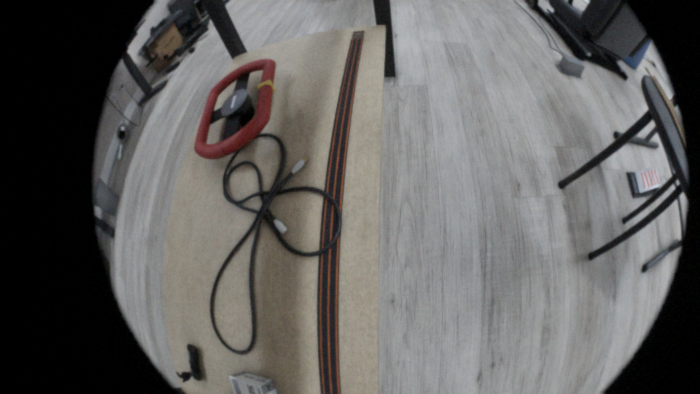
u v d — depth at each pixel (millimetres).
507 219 566
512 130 673
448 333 467
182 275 330
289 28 1046
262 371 261
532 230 547
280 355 277
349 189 386
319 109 461
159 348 379
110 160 835
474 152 649
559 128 670
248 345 281
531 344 422
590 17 597
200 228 372
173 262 341
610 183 572
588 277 467
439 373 423
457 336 461
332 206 375
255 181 405
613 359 300
